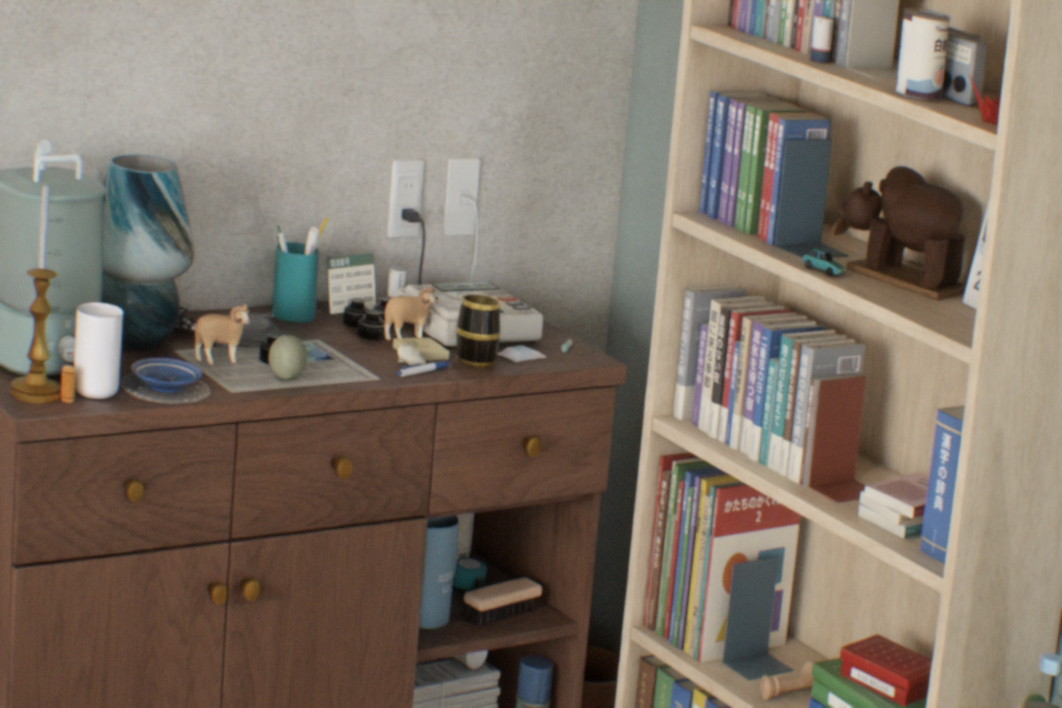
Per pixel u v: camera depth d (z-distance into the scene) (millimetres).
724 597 4300
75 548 3741
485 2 4576
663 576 4365
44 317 3721
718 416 4264
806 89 4389
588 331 4893
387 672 4175
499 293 4488
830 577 4381
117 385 3790
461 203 4624
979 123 3708
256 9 4271
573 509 4456
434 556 4300
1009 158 3628
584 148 4794
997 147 3630
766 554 4344
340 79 4410
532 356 4317
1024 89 3620
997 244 3649
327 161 4428
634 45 4820
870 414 4283
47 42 4027
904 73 3824
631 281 4855
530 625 4414
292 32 4327
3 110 4000
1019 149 3639
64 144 4086
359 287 4419
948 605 3747
